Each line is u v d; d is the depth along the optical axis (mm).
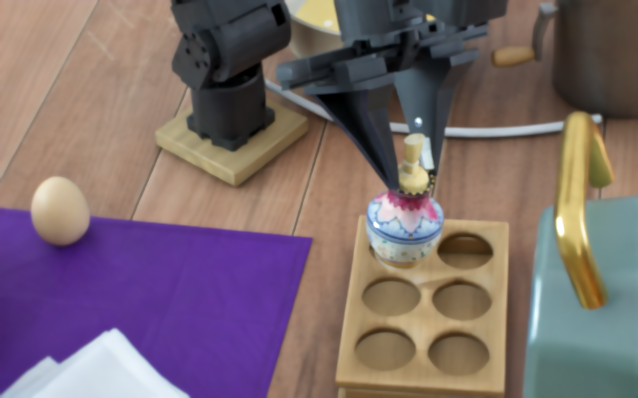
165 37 1305
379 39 870
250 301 1045
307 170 1155
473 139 1176
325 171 1153
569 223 537
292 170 1156
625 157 1150
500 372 942
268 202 1127
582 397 581
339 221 1107
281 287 1054
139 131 1202
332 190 1135
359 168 1154
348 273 1063
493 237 1040
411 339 974
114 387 896
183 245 1092
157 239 1099
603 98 1177
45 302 1050
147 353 1010
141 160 1173
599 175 602
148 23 1323
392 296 1032
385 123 891
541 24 1172
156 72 1265
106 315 1040
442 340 998
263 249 1085
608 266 569
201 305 1044
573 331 568
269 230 1103
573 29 1154
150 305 1046
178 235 1101
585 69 1168
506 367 988
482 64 1253
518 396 968
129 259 1083
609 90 1169
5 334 1030
